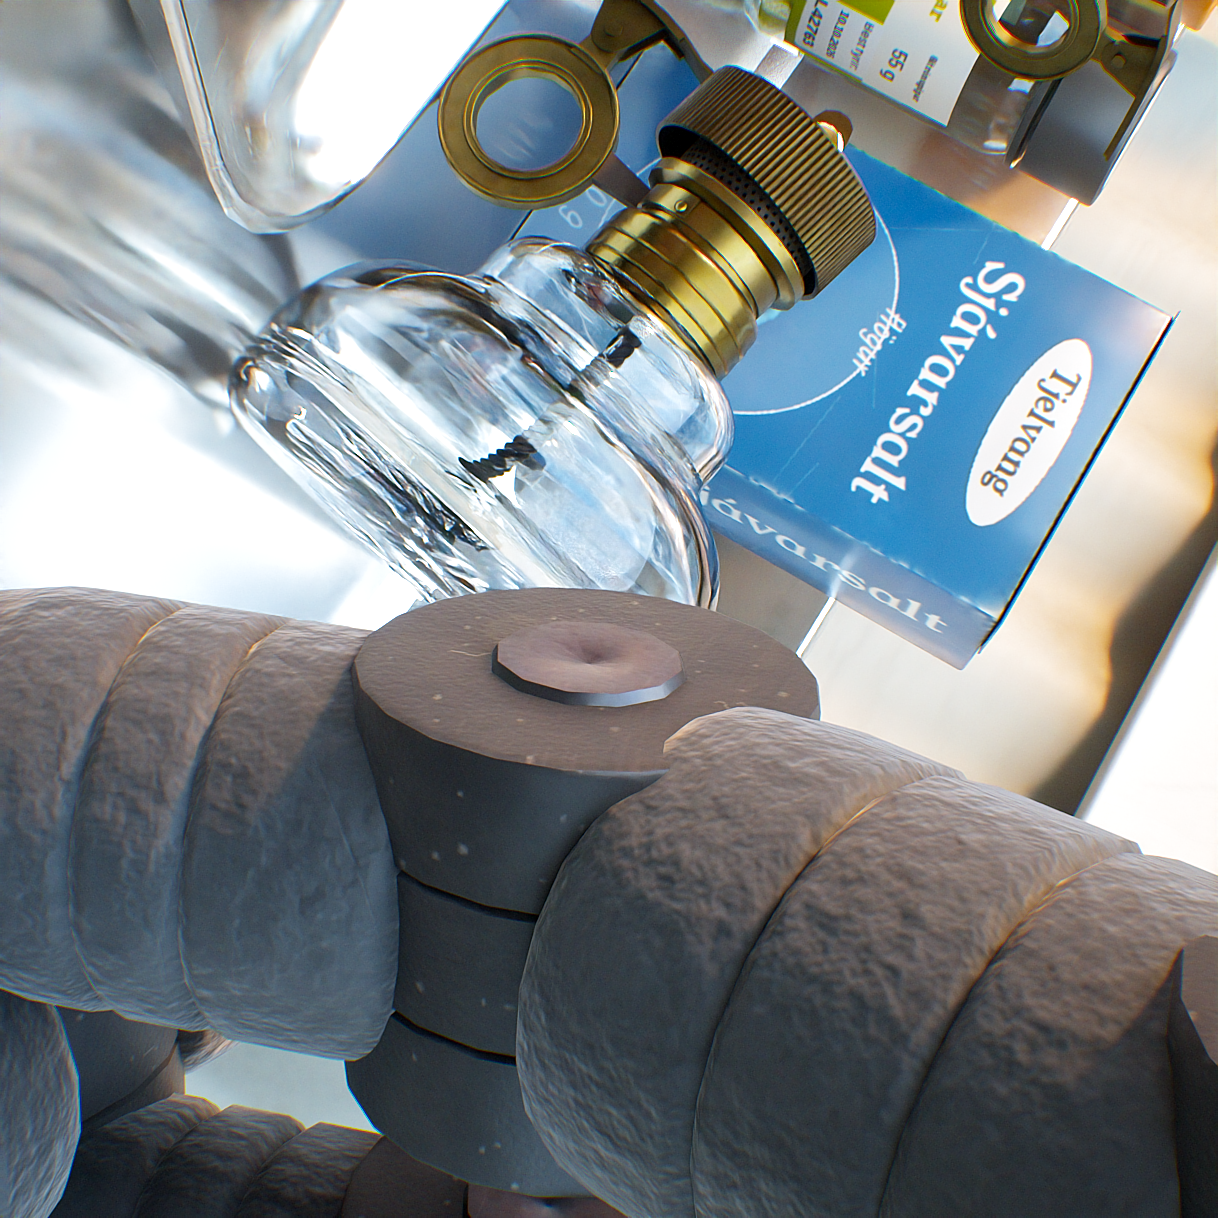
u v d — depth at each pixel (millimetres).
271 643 83
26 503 266
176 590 337
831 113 321
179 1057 105
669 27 322
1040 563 562
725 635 87
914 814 69
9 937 82
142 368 277
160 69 212
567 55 324
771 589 476
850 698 539
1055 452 393
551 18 356
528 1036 73
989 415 395
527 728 76
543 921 73
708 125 302
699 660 84
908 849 68
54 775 80
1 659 83
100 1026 96
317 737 79
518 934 76
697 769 73
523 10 340
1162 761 499
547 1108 74
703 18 452
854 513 389
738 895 68
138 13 208
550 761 73
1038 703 527
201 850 79
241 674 82
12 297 233
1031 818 70
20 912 81
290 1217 93
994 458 392
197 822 79
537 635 84
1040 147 457
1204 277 584
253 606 381
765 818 70
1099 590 559
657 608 90
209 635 84
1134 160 621
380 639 84
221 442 319
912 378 397
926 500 389
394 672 80
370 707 78
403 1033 81
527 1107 76
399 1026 81
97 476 282
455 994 78
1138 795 495
